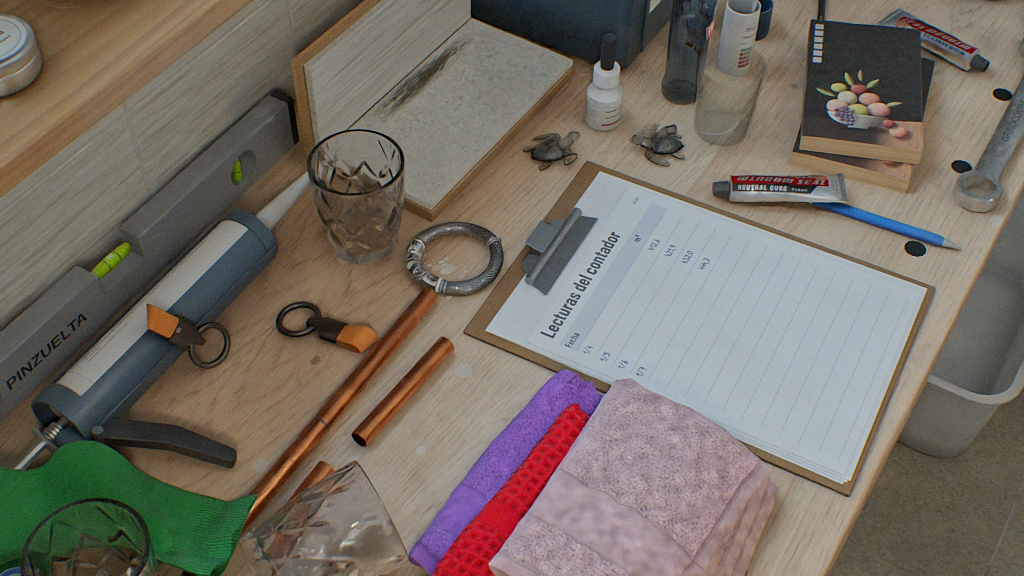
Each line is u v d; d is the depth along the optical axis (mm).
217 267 995
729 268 1057
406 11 1147
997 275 2241
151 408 962
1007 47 1265
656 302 1031
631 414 887
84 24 806
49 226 983
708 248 1072
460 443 943
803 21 1291
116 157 1018
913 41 1216
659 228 1087
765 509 897
